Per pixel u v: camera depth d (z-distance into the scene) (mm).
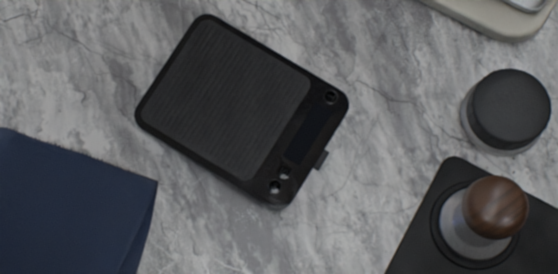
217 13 1183
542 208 1138
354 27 1182
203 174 1146
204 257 1128
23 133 1153
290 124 1135
